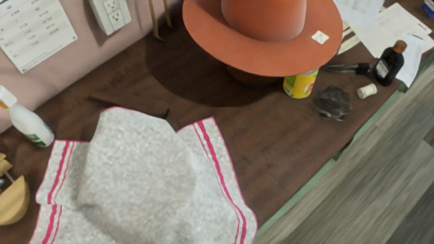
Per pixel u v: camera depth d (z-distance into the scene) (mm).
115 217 641
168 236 621
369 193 1690
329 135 831
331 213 1645
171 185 665
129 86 911
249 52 726
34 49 758
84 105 883
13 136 840
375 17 1028
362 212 1643
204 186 663
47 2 704
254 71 699
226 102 882
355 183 1719
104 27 818
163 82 915
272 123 850
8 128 852
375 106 871
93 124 855
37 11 701
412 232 1584
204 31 756
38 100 874
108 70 939
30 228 723
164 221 606
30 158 809
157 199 647
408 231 1588
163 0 899
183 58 955
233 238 690
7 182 777
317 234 1596
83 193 674
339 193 1695
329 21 771
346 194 1691
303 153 809
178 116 863
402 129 1869
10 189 720
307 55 721
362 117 855
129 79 922
